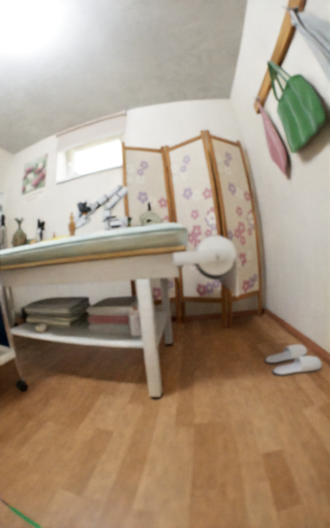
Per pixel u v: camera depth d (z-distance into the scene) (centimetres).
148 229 61.3
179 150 145.2
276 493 16.1
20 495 15.6
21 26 35.2
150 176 149.6
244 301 154.9
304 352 71.6
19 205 193.3
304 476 17.1
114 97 141.9
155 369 65.0
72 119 163.2
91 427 48.9
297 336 92.0
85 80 111.9
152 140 162.6
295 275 99.5
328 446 21.8
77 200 178.1
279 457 26.7
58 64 85.6
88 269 68.5
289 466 22.4
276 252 125.8
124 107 159.4
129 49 85.4
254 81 86.1
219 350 101.2
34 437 39.1
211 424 47.7
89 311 85.9
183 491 24.0
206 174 133.0
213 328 136.9
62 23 48.0
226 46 78.4
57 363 95.2
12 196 195.6
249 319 142.8
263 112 85.4
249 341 105.0
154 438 44.5
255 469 25.8
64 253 67.2
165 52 90.6
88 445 40.4
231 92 134.7
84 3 36.1
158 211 151.8
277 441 32.6
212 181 129.8
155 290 150.6
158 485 26.6
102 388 73.8
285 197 100.4
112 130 167.7
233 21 52.1
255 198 149.2
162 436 45.2
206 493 22.3
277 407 46.8
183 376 80.4
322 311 70.7
